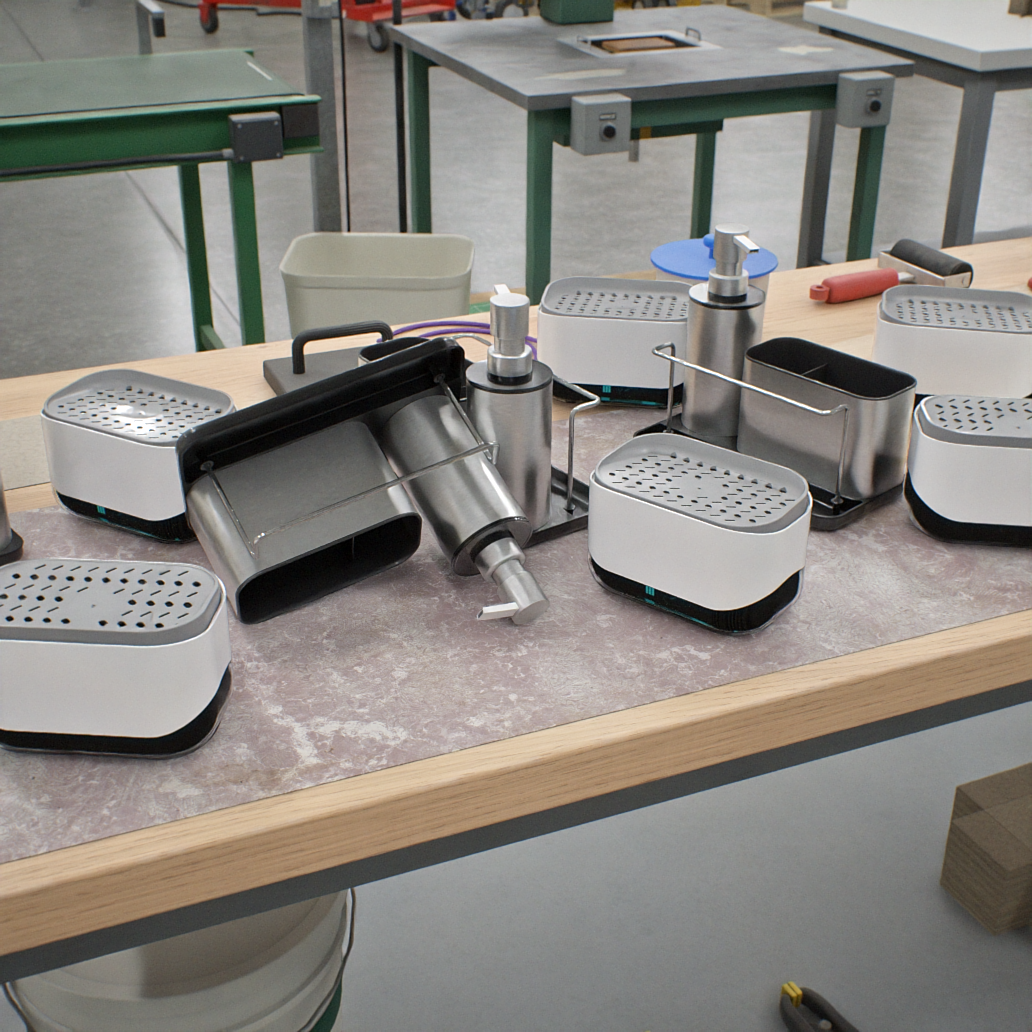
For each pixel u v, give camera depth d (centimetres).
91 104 271.3
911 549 116.8
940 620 107.5
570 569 113.7
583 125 281.7
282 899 95.5
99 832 86.2
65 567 94.4
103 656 86.9
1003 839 178.3
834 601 109.7
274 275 453.6
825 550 116.6
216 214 510.1
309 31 341.3
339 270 327.3
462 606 108.7
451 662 102.2
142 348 399.4
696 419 131.6
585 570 113.5
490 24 348.2
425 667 101.6
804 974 172.3
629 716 96.9
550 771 93.7
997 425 115.9
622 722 96.3
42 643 86.8
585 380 138.2
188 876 86.1
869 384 124.4
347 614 107.6
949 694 105.6
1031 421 116.5
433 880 185.9
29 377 146.7
